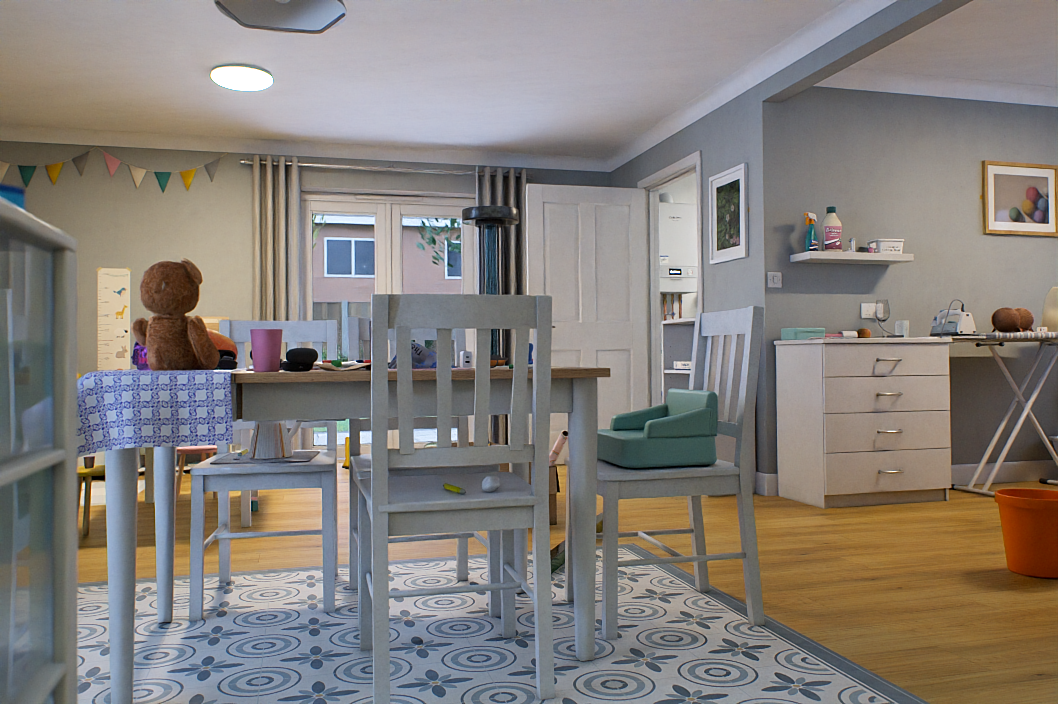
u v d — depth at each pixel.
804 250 4.903
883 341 4.459
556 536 3.772
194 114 5.708
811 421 4.489
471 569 3.190
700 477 2.470
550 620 1.989
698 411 2.518
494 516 1.995
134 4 3.942
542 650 1.977
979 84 5.185
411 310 1.904
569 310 6.296
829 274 4.944
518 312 1.963
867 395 4.442
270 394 2.025
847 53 4.099
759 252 4.883
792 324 4.874
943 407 4.565
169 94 5.276
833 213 4.829
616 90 5.280
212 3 3.939
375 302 1.881
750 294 4.981
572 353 6.301
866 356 4.444
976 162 5.232
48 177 6.054
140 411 1.867
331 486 2.681
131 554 1.926
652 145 6.319
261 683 2.083
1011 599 2.740
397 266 6.881
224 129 6.085
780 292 4.857
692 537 2.871
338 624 2.542
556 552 3.225
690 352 5.436
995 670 2.127
